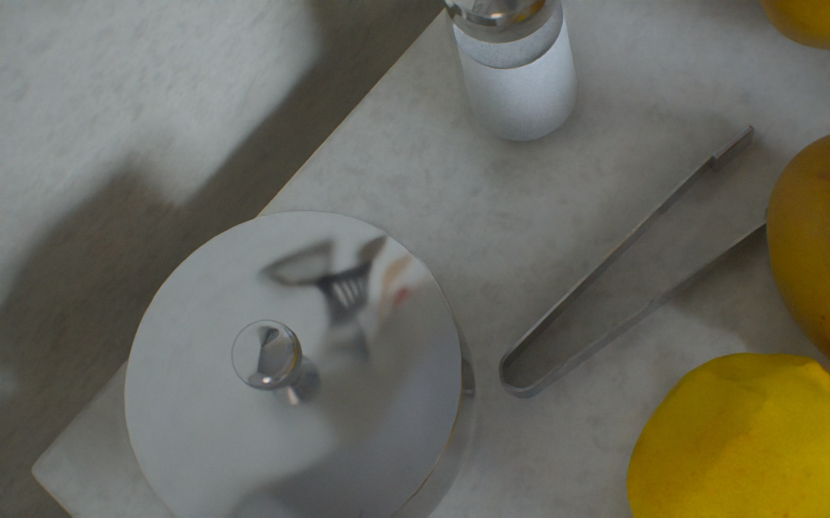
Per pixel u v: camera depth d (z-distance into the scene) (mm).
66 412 476
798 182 348
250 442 335
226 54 411
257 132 457
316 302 344
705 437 329
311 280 347
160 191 431
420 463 331
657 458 339
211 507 336
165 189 433
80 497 407
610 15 427
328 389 335
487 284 405
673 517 331
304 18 434
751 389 330
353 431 332
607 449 383
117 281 446
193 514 337
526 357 396
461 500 386
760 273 392
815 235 339
